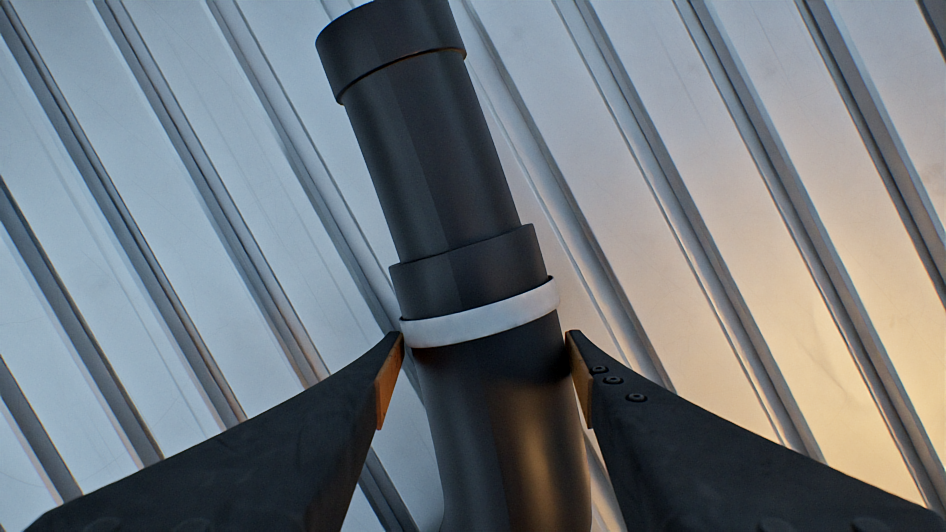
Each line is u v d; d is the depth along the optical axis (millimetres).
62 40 211
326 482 104
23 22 211
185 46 209
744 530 83
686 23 214
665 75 204
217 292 216
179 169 213
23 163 215
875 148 215
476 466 168
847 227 206
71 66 211
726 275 210
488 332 161
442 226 165
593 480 229
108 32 211
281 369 218
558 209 221
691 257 221
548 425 168
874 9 200
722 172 206
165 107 223
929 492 225
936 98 202
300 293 215
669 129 206
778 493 92
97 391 222
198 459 106
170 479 99
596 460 218
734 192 207
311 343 218
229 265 215
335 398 135
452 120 166
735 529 83
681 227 220
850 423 212
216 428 221
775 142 206
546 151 209
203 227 215
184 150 220
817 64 202
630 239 209
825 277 220
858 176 205
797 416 214
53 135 214
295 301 216
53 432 223
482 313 161
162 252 216
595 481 229
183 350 221
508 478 166
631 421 120
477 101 177
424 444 218
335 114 209
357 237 225
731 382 212
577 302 212
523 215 210
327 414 126
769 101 204
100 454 223
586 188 208
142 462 225
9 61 212
